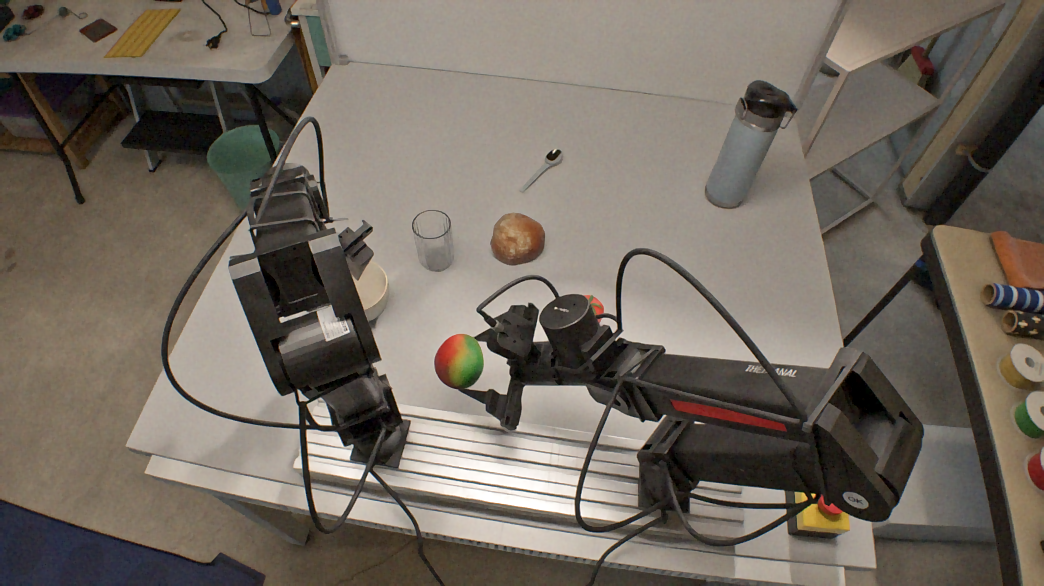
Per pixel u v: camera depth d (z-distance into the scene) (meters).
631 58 1.257
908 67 2.250
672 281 1.016
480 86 1.324
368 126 1.234
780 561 0.753
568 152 1.201
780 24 1.131
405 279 1.004
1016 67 1.658
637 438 0.848
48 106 2.020
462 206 1.106
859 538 0.766
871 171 2.369
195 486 0.802
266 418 0.851
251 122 2.441
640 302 0.988
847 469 0.417
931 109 1.809
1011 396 0.990
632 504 0.754
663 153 1.207
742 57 1.209
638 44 1.226
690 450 0.613
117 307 1.884
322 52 1.468
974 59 1.907
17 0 1.710
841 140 1.686
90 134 2.273
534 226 1.011
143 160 2.301
